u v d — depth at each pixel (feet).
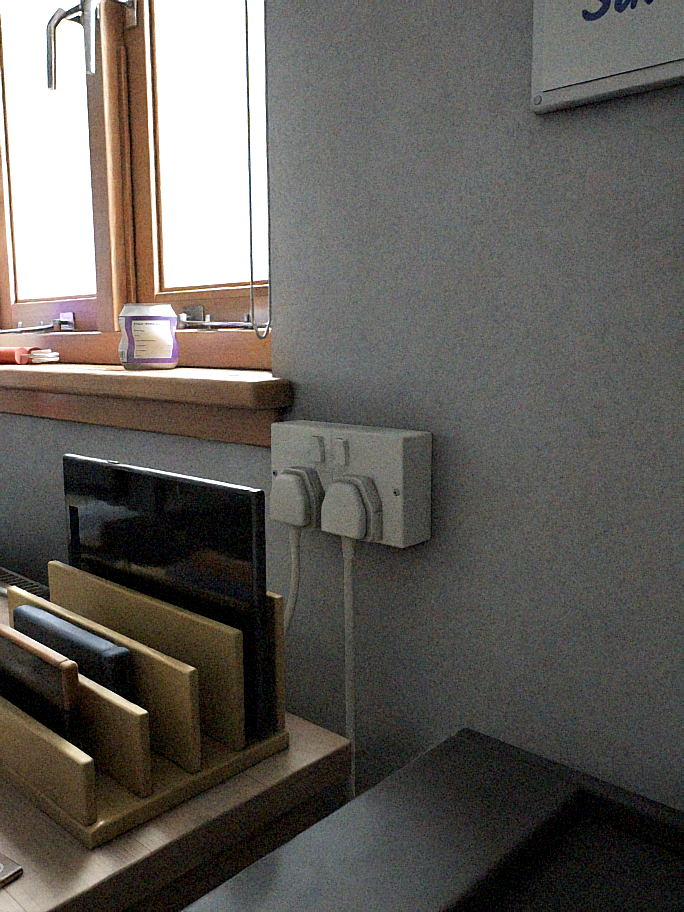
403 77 1.930
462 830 1.370
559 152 1.680
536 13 1.639
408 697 2.143
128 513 1.945
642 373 1.612
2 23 4.205
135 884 1.371
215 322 3.064
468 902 1.216
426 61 1.880
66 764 1.418
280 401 2.275
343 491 1.946
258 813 1.578
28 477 3.545
